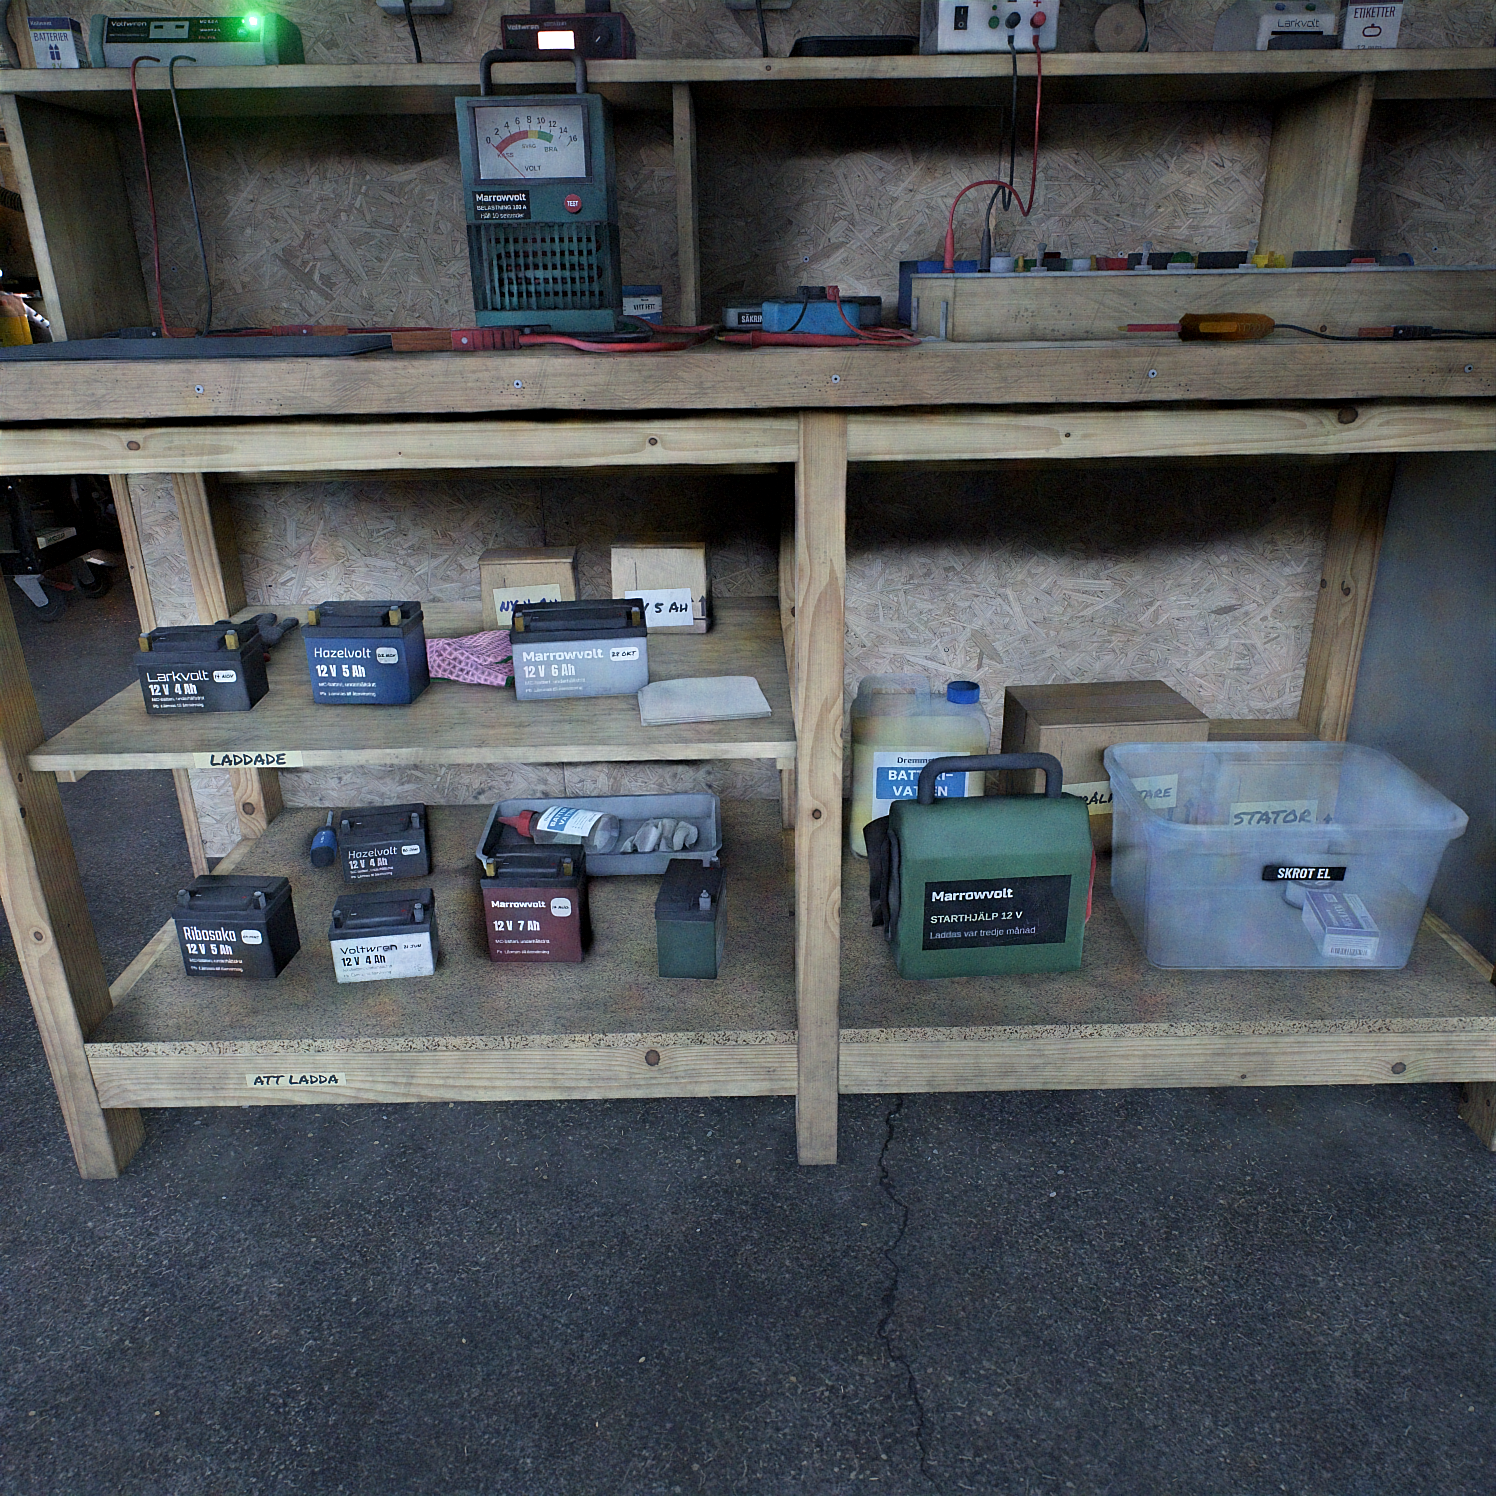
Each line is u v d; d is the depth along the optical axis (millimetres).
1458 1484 993
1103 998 1337
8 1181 1355
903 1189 1322
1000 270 1172
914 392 1001
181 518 1618
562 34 1307
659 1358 1120
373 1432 1052
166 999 1363
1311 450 1066
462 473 1644
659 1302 1181
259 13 1450
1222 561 1733
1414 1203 1291
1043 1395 1077
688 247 1351
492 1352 1129
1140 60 1273
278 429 1049
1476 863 1451
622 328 1325
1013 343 1060
